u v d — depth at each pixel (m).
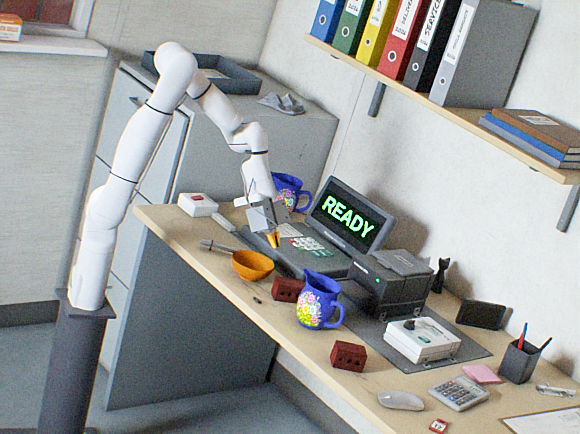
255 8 3.583
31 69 3.077
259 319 2.601
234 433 3.378
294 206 3.248
